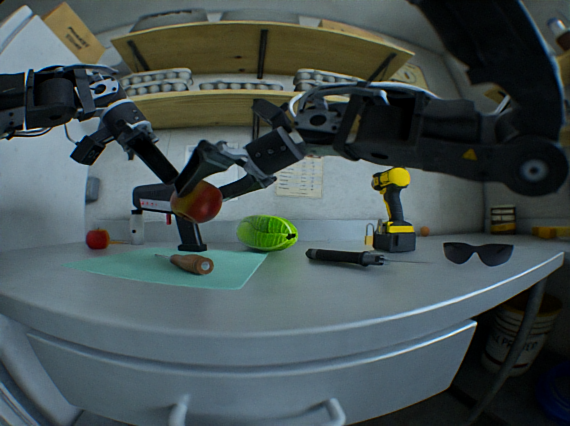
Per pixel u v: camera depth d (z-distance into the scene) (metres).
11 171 0.247
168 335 0.115
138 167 0.691
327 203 0.805
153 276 0.242
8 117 0.076
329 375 0.126
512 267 0.215
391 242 0.445
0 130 0.076
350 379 0.129
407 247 0.448
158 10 0.593
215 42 0.529
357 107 0.176
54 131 0.376
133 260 0.330
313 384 0.124
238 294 0.204
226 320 0.142
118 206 0.676
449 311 0.152
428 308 0.148
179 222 0.481
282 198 0.778
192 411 0.107
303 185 0.788
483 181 0.121
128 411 0.095
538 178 0.086
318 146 0.221
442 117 0.117
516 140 0.085
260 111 0.243
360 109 0.204
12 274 0.129
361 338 0.137
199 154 0.197
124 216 0.681
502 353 0.428
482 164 0.116
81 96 0.152
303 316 0.153
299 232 0.766
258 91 0.529
